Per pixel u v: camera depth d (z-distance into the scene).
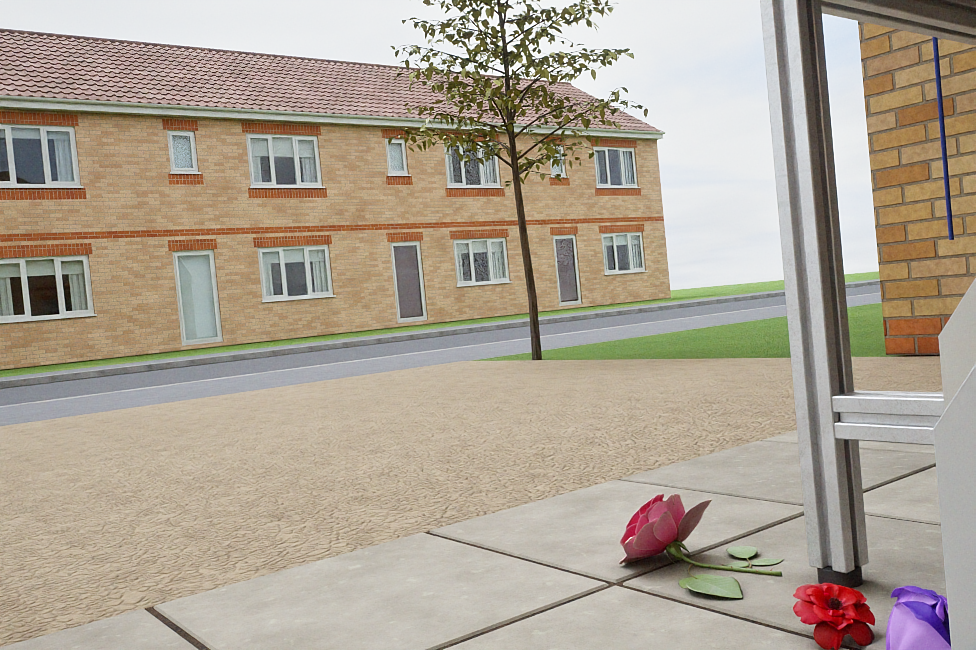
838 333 1.038
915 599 0.746
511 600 1.104
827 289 1.022
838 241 1.039
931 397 0.937
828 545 1.052
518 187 5.531
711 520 1.385
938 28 1.266
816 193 1.016
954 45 3.340
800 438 1.056
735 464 1.788
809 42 1.018
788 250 1.045
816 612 0.887
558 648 0.939
